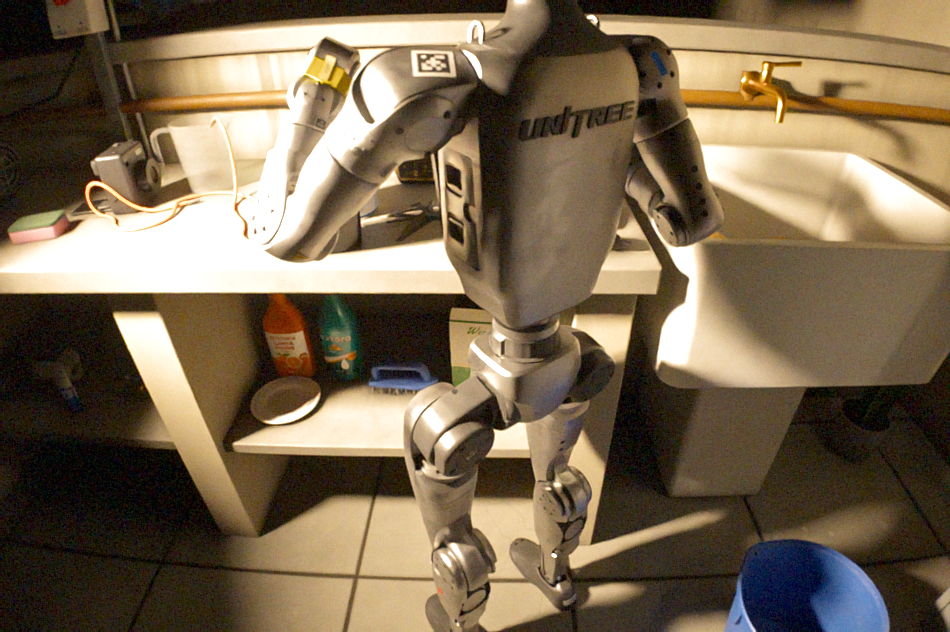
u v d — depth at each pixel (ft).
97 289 2.677
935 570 3.740
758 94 3.691
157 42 3.554
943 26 4.502
